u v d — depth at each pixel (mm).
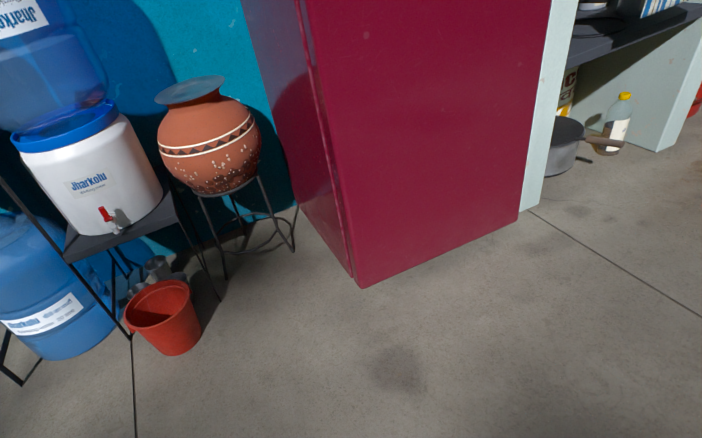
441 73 831
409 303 1108
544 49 975
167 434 961
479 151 988
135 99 1170
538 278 1083
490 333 989
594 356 895
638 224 1155
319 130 884
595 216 1212
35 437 1028
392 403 908
